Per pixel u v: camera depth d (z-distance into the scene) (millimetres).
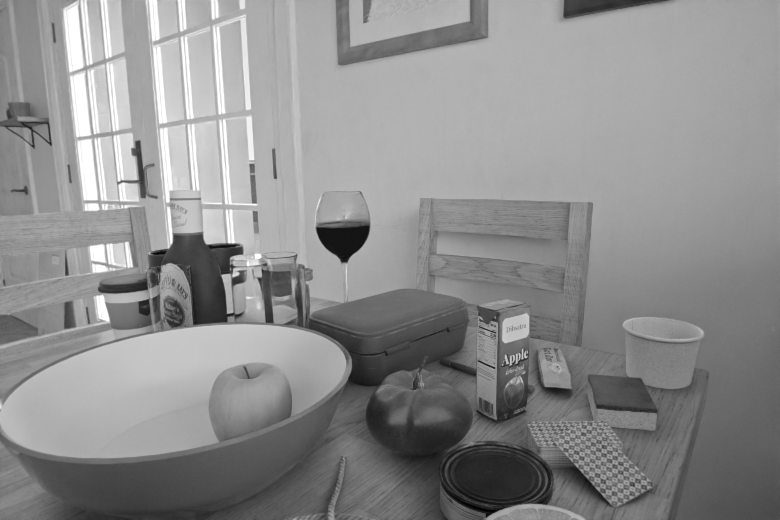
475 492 353
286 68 1522
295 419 351
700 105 917
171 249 666
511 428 497
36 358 713
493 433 489
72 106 2543
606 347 1093
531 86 1103
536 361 670
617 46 986
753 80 862
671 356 564
